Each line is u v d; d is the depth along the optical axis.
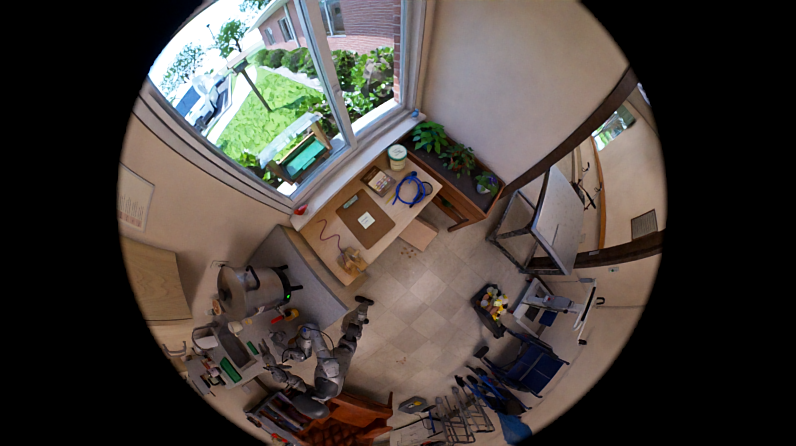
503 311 1.096
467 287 1.409
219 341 0.362
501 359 0.987
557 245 0.754
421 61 0.669
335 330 1.259
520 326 1.144
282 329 0.538
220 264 0.451
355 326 0.766
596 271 0.436
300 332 0.457
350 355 0.521
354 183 1.002
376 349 1.187
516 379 0.508
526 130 0.598
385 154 1.072
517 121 0.608
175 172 0.139
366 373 1.049
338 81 0.480
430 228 1.346
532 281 1.230
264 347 0.336
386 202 0.951
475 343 1.151
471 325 1.247
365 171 1.029
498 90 0.561
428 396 0.861
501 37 0.310
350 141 0.823
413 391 0.919
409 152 1.075
